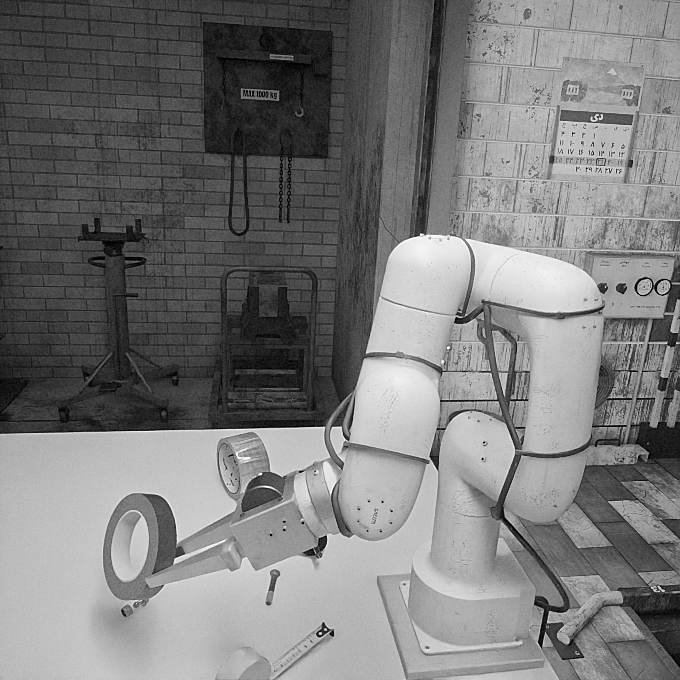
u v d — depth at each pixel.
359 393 0.596
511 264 0.604
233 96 3.259
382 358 0.609
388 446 0.571
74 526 0.975
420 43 2.250
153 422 3.134
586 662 1.789
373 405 0.574
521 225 2.640
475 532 0.729
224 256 3.534
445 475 0.733
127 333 3.198
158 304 3.568
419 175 2.328
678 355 2.945
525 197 2.605
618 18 2.430
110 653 0.741
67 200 3.327
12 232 3.340
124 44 3.134
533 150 2.547
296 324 3.391
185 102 3.257
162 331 3.620
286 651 0.759
